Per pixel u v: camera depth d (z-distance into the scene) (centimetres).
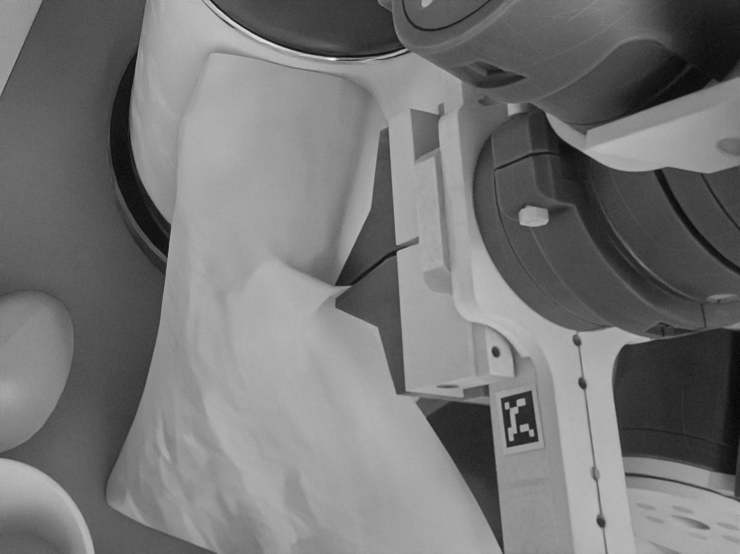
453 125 29.3
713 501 35.0
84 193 58.8
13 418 48.5
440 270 28.3
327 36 38.5
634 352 39.2
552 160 24.9
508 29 19.0
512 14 18.8
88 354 54.6
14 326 49.9
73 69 62.5
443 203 28.9
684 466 35.8
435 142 32.8
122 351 54.7
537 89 20.0
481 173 28.3
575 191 24.8
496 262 27.6
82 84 62.0
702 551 39.5
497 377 28.1
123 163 57.7
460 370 28.5
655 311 24.5
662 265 24.0
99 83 62.1
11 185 59.0
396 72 40.1
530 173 25.0
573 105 20.6
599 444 26.9
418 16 21.6
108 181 59.2
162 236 55.9
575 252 24.9
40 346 49.8
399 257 31.9
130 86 59.9
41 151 60.0
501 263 27.5
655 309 24.4
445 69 21.1
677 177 22.9
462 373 28.5
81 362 54.4
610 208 24.4
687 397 36.9
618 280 24.4
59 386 50.4
